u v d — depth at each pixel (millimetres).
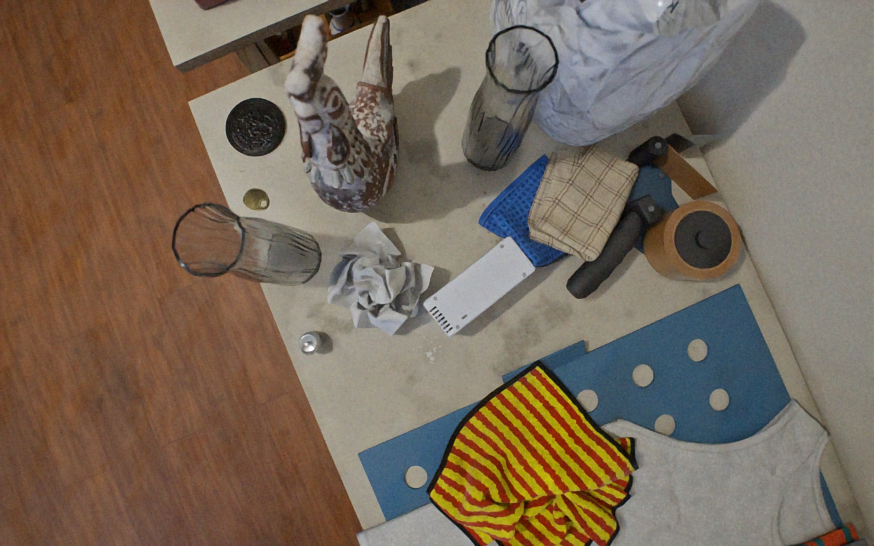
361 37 546
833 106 369
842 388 486
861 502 522
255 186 534
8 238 1290
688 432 512
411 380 521
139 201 1297
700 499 503
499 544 492
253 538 1239
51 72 1321
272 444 1255
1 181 1300
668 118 540
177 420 1258
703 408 514
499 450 507
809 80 380
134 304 1278
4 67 1323
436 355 522
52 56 1325
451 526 501
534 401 512
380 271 487
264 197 531
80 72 1321
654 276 528
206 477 1249
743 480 504
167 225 1293
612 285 528
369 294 487
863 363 445
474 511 464
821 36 353
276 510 1244
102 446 1253
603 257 487
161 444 1254
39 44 1327
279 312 525
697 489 503
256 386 1265
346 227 531
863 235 391
